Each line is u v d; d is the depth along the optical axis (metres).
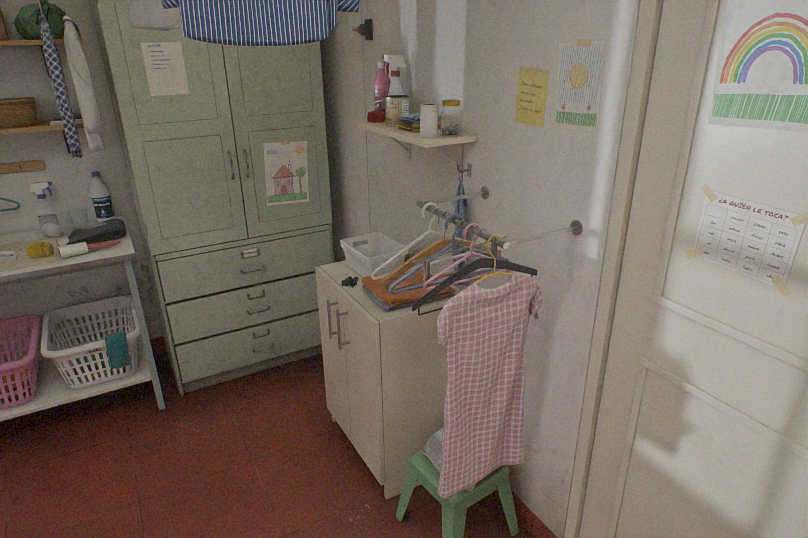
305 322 2.986
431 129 1.746
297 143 2.617
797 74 0.978
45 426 2.609
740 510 1.262
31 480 2.294
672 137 1.216
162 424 2.613
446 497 1.652
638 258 1.364
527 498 1.983
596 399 1.581
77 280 2.834
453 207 2.010
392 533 2.028
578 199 1.468
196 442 2.493
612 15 1.260
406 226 2.364
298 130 2.598
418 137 1.770
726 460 1.267
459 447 1.603
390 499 2.175
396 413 2.037
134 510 2.142
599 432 1.616
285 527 2.059
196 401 2.771
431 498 2.177
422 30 1.946
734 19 1.051
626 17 1.229
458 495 1.802
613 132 1.325
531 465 1.918
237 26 0.876
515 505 2.065
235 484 2.258
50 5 2.261
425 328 1.961
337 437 2.511
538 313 1.712
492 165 1.759
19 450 2.460
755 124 1.058
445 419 1.563
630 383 1.472
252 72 2.409
